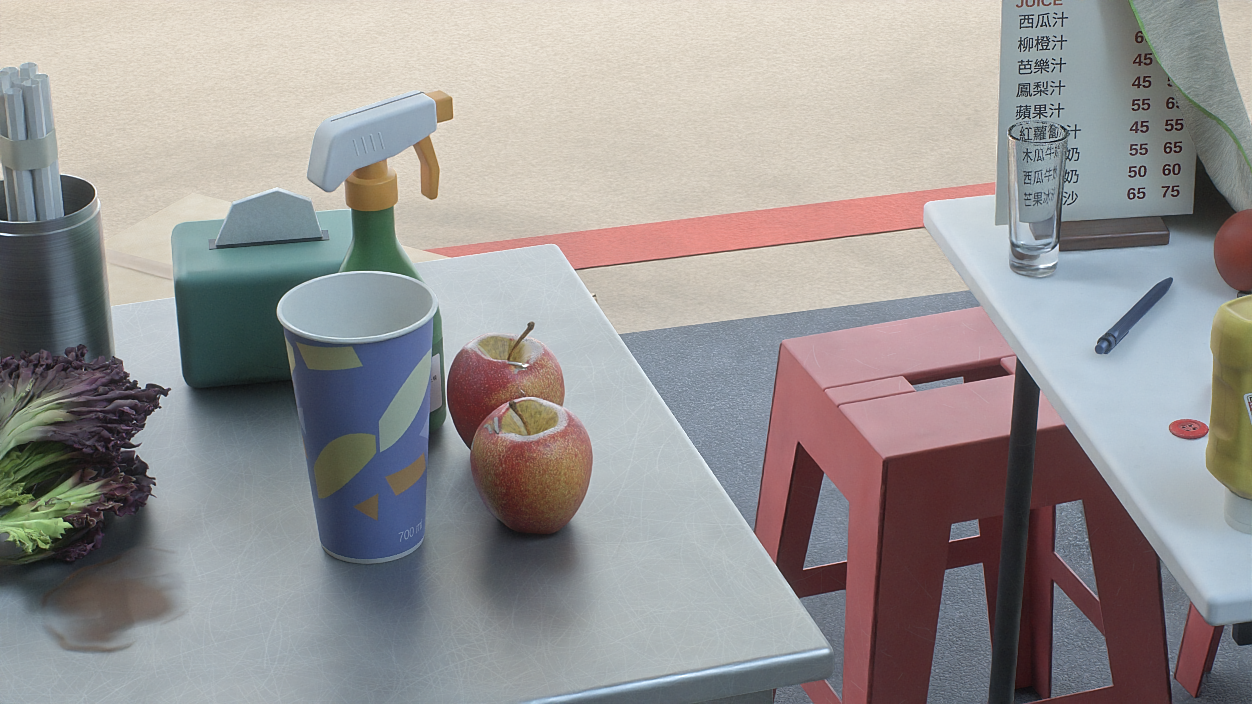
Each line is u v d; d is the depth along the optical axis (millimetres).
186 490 2041
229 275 2132
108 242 3283
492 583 1929
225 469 2065
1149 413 2106
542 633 1877
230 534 1990
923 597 2708
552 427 1960
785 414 2856
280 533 1989
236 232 2167
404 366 1894
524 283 2306
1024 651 3130
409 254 3241
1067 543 3403
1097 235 2331
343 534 1945
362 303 1958
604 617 1891
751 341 3850
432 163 2043
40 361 2057
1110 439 2075
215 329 2143
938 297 3948
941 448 2667
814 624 1881
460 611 1901
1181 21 2281
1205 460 2047
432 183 2048
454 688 1826
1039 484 2707
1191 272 2298
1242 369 1902
